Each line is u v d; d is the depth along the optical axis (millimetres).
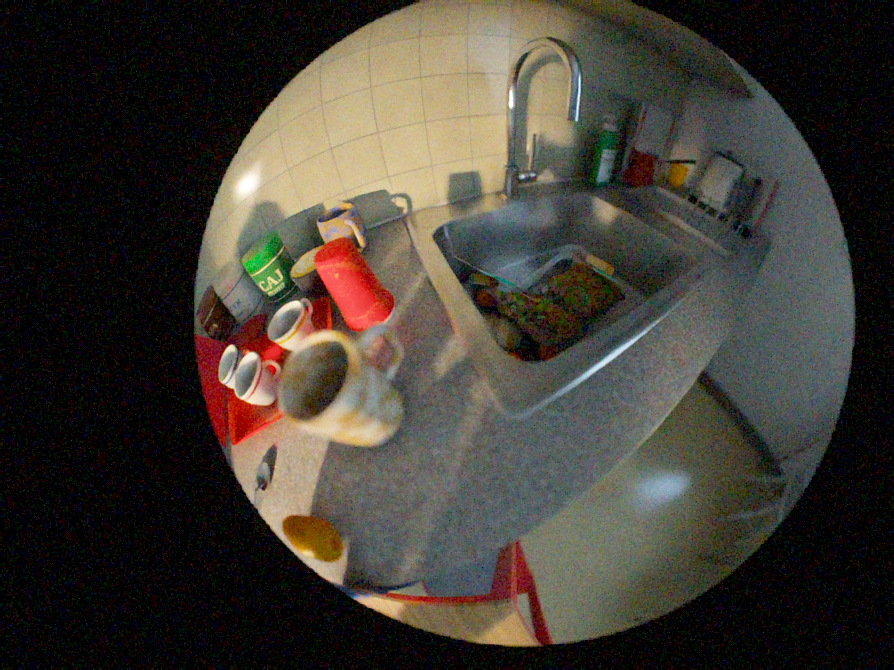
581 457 184
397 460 172
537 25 256
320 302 272
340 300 222
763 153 445
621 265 593
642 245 514
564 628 344
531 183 604
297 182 273
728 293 345
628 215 514
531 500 160
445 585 398
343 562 88
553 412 212
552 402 219
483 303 491
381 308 265
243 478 86
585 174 680
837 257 283
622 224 539
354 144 303
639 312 299
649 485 824
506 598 153
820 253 378
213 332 172
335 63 143
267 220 267
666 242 455
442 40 225
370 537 119
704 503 716
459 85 324
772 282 645
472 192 531
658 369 244
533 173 503
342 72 173
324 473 148
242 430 135
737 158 564
